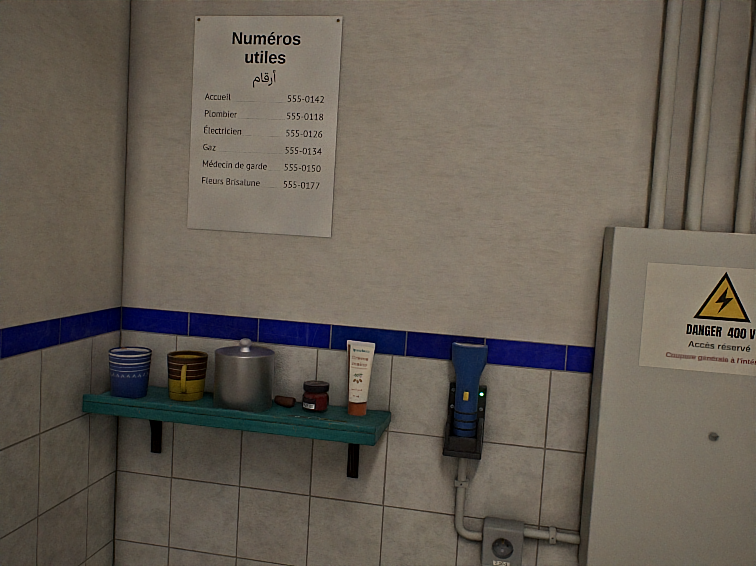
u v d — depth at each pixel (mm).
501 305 1333
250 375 1302
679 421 1162
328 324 1399
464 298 1346
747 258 1128
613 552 1196
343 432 1238
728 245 1132
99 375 1417
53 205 1240
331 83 1364
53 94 1219
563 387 1321
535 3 1288
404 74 1340
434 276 1354
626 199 1280
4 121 1109
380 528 1404
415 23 1330
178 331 1458
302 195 1389
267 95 1389
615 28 1265
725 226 1252
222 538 1469
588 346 1309
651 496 1178
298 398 1419
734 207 1247
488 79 1312
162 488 1488
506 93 1308
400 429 1384
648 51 1258
